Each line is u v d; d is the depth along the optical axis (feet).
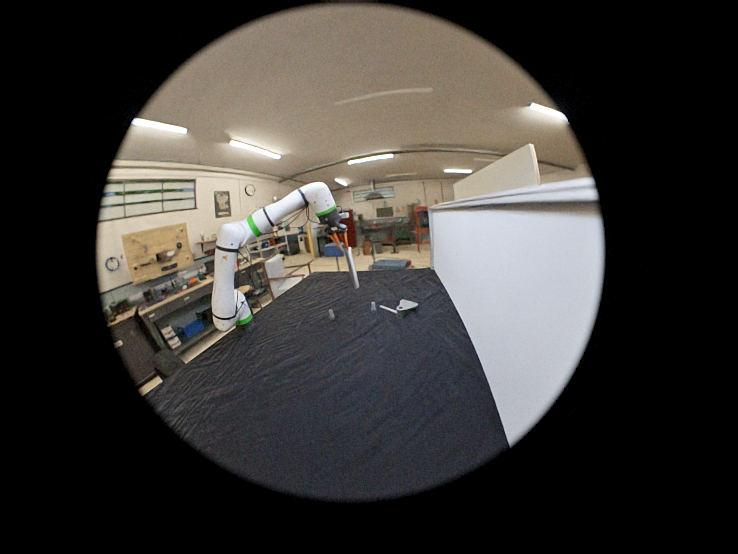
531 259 0.586
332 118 5.401
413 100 3.959
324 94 3.606
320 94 3.570
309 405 0.996
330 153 9.727
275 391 1.125
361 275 4.719
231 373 1.231
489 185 3.340
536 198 0.426
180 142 2.685
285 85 2.685
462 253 2.063
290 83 2.657
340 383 1.304
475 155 8.715
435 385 1.026
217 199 7.031
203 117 2.364
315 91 3.350
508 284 0.872
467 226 1.789
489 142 5.917
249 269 7.733
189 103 1.464
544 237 0.448
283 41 1.041
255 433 0.547
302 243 24.429
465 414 0.572
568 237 0.257
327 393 1.166
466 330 1.655
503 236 0.953
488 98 2.401
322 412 0.919
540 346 0.350
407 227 20.132
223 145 4.675
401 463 0.342
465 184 5.260
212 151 4.640
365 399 1.060
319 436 0.647
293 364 1.599
